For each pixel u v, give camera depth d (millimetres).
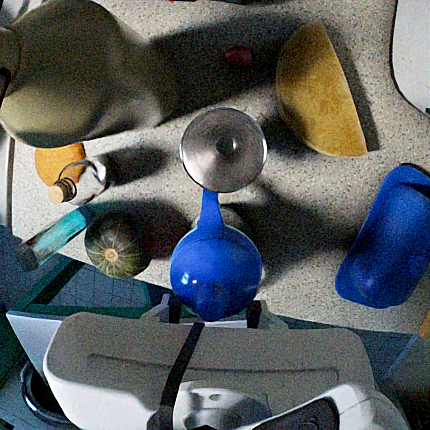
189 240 240
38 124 121
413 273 242
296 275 334
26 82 99
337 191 301
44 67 101
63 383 117
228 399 124
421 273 240
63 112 122
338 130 254
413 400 1613
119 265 282
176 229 329
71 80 114
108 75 126
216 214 252
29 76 98
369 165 289
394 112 268
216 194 262
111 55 123
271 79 273
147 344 164
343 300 339
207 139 251
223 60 271
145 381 140
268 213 314
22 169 323
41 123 121
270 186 306
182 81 281
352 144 256
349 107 246
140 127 236
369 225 297
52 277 571
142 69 161
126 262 281
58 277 584
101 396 116
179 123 294
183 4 255
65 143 141
